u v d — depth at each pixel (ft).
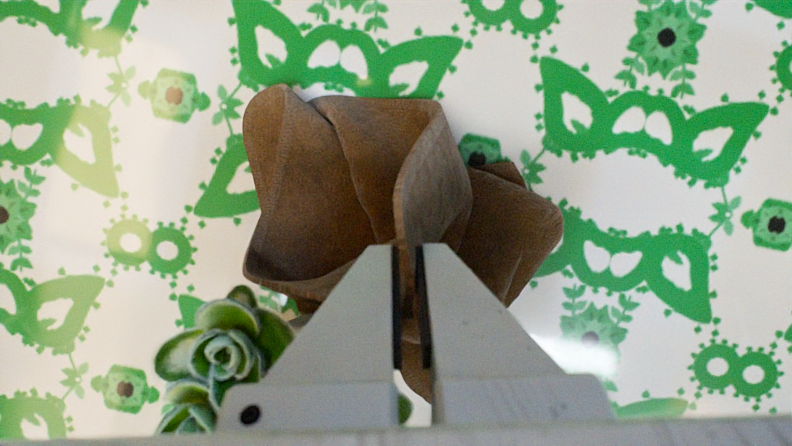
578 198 0.630
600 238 0.634
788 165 0.624
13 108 0.626
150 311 0.648
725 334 0.644
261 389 0.244
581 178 0.628
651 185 0.627
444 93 0.620
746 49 0.612
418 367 0.625
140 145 0.629
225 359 0.443
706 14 0.608
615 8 0.609
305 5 0.612
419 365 0.625
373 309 0.305
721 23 0.609
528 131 0.623
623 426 0.168
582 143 0.624
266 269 0.560
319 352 0.274
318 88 0.621
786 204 0.628
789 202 0.628
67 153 0.631
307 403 0.237
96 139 0.629
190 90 0.622
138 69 0.621
